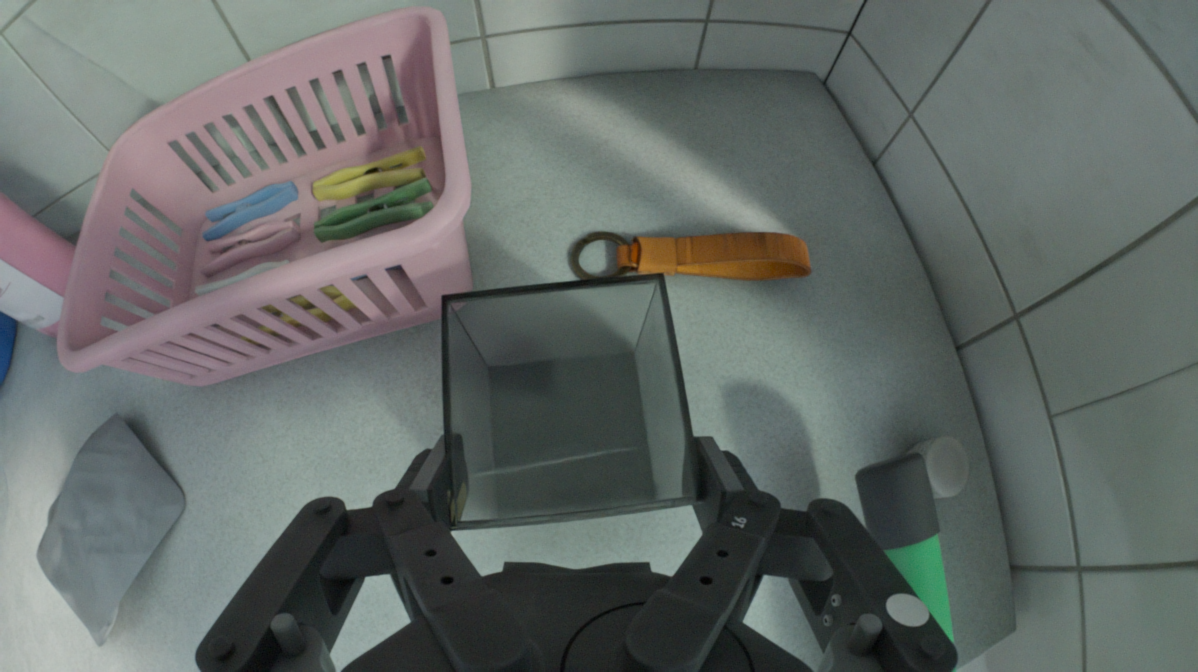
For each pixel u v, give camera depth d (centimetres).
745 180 26.6
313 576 8.4
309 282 14.4
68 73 14.1
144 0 13.5
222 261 22.8
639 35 26.8
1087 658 13.6
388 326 22.1
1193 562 8.4
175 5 15.0
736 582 7.8
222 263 22.9
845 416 22.2
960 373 23.2
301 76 19.8
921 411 22.4
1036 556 18.8
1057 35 11.9
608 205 25.6
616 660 6.7
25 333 22.2
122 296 17.3
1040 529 18.7
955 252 23.9
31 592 16.1
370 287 23.3
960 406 22.5
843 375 22.9
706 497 13.3
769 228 25.5
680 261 23.2
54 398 20.8
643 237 23.8
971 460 21.5
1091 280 14.5
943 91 20.9
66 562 14.4
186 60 18.5
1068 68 12.2
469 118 27.7
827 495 21.0
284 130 27.0
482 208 25.4
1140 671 9.8
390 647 6.7
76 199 22.8
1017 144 17.0
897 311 24.2
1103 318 14.1
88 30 12.7
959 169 21.8
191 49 18.1
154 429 20.7
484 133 27.2
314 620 8.1
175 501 19.2
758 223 25.6
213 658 5.5
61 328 13.1
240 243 23.1
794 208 26.1
